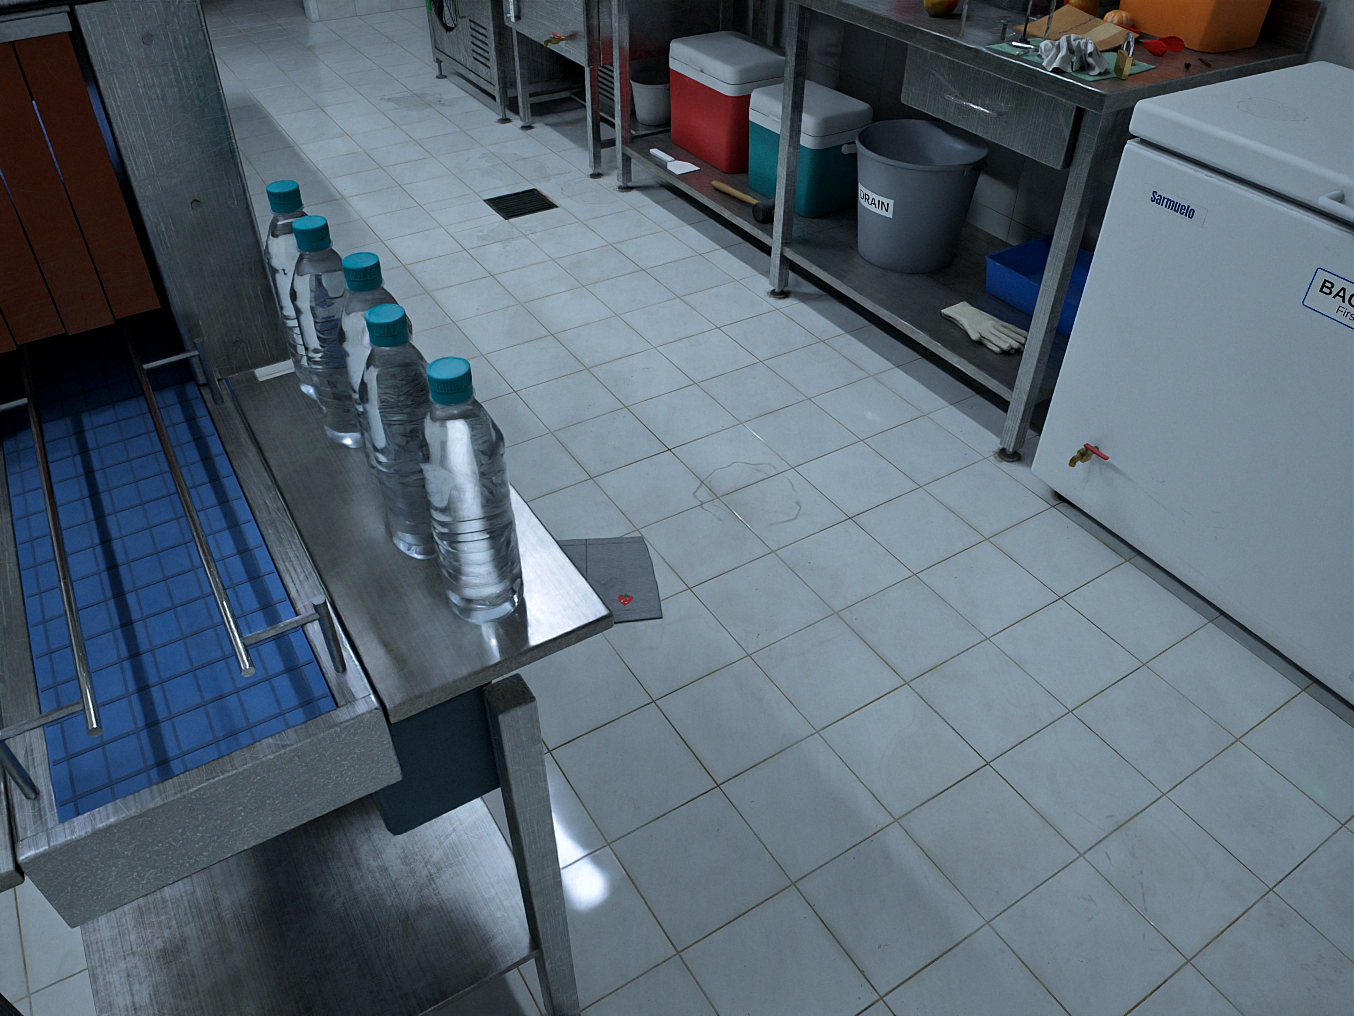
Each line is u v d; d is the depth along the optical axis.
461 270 3.018
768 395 2.506
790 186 2.681
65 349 1.138
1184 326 1.729
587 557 2.034
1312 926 1.431
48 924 1.415
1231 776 1.638
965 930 1.433
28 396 0.944
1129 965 1.390
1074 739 1.698
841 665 1.825
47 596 0.828
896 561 2.041
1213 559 1.841
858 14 2.173
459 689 0.774
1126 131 1.915
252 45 4.956
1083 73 1.805
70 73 0.845
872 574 2.011
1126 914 1.450
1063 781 1.632
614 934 1.426
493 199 3.438
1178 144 1.615
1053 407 2.059
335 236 3.202
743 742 1.691
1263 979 1.371
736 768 1.650
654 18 3.325
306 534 0.896
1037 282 2.627
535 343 2.690
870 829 1.563
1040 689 1.783
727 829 1.562
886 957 1.402
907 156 2.741
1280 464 1.658
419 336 2.715
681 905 1.462
